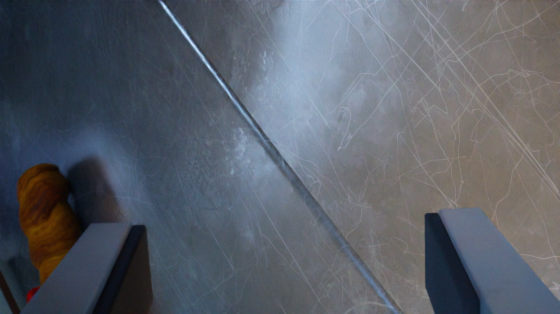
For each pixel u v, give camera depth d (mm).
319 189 463
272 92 483
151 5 568
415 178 411
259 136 499
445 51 389
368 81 427
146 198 602
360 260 451
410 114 409
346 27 434
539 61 353
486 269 113
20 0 734
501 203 376
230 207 526
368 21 422
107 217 651
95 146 652
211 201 541
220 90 520
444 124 394
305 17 455
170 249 586
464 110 385
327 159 455
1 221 833
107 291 110
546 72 351
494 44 369
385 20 414
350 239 450
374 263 438
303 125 467
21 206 670
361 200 440
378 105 424
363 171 437
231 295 537
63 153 698
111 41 614
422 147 406
